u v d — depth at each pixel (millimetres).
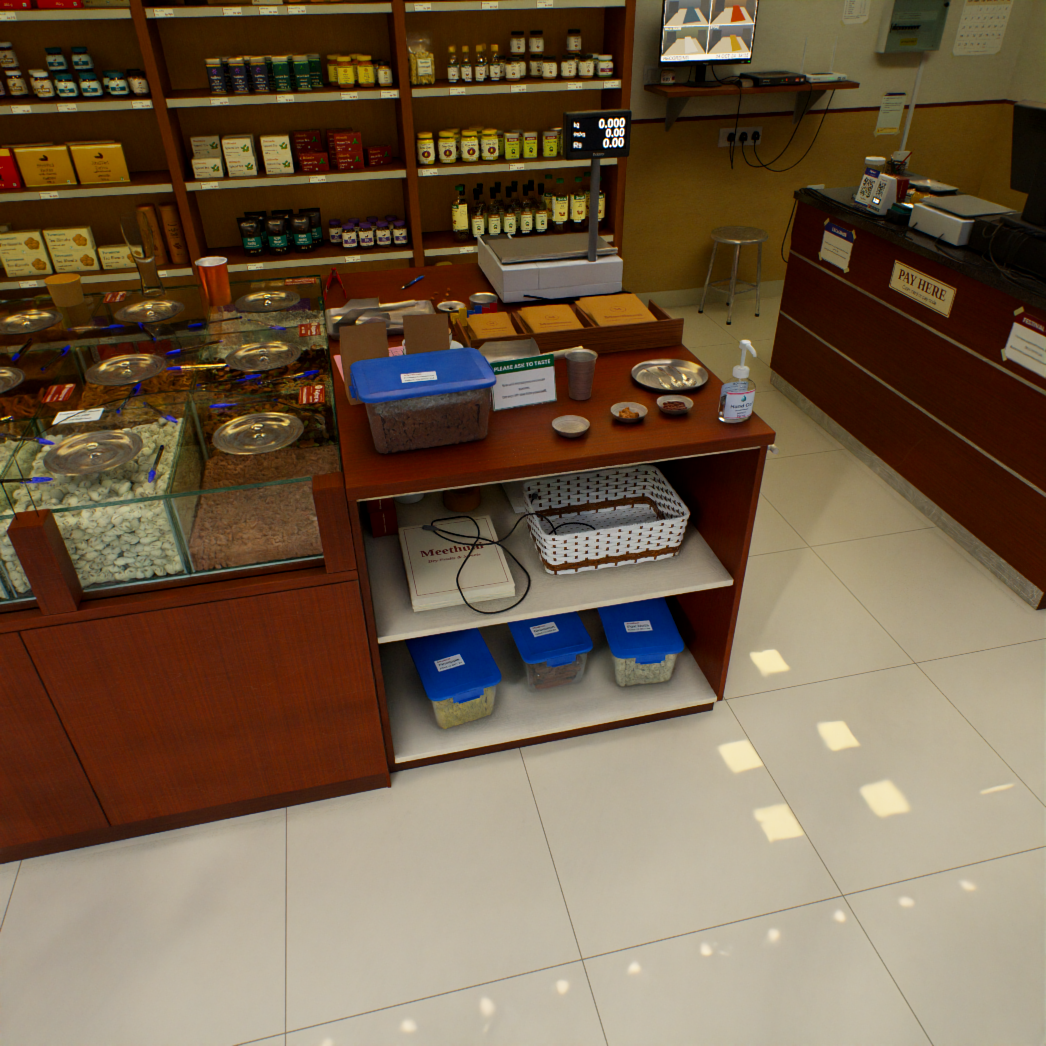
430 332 1834
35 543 1475
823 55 4380
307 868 1896
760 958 1712
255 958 1726
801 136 4591
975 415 2733
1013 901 1809
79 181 3758
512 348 1993
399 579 2001
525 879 1866
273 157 3812
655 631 2201
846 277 3313
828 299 3454
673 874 1871
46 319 2364
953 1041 1577
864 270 3195
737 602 2008
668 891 1837
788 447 3510
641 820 1990
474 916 1795
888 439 3195
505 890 1844
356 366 1691
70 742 1742
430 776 2107
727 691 2339
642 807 2021
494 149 4012
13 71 3510
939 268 2801
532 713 2150
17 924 1796
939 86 4617
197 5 3446
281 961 1720
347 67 3676
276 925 1785
